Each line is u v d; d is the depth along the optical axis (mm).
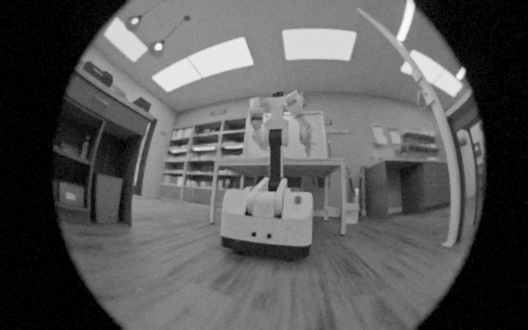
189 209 2008
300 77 2407
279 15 1198
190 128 2945
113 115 514
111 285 123
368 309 197
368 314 177
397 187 1962
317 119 2080
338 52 1670
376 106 2378
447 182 1122
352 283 356
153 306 164
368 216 1847
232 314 237
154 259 407
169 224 989
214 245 745
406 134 2000
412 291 166
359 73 1998
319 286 378
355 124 2406
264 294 346
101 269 146
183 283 325
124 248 369
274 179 1098
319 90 2708
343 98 2579
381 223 1255
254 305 287
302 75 2348
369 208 1904
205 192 2406
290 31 1447
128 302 117
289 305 289
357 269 450
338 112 2535
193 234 877
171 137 3013
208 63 2039
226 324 195
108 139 756
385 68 1654
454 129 317
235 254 658
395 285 248
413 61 486
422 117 2030
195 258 533
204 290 321
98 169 657
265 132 1097
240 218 666
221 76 2420
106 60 926
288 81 2551
